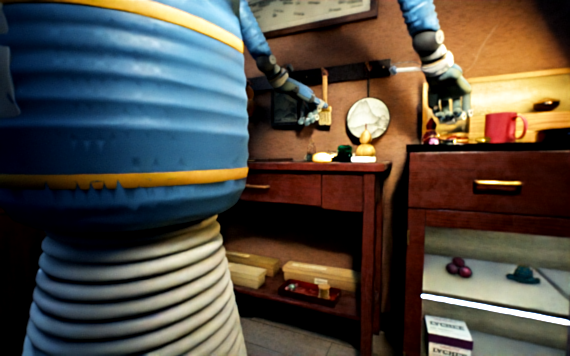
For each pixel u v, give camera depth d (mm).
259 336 1266
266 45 1062
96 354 408
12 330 953
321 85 1351
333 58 1317
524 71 1025
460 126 1114
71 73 330
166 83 373
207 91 419
